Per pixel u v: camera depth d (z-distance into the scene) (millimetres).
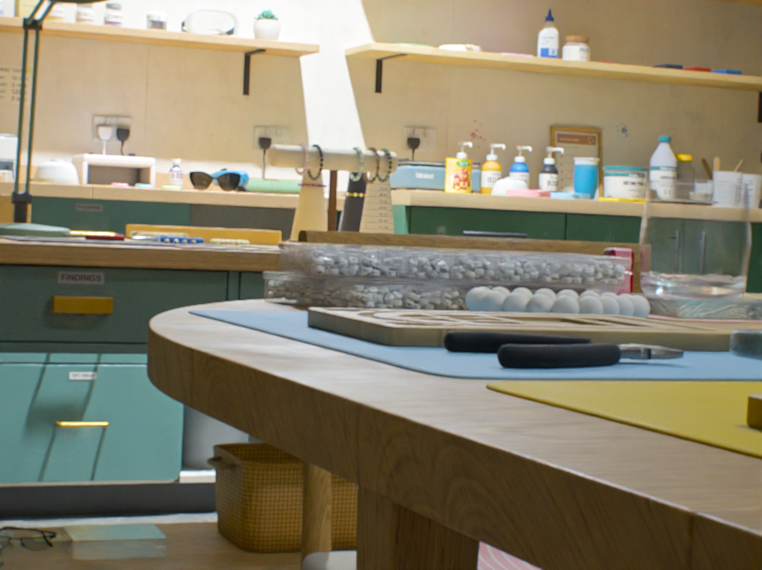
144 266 2423
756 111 5595
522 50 5236
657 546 355
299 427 580
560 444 442
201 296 2484
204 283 2485
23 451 4107
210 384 688
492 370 653
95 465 4180
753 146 5597
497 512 429
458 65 5148
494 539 431
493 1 5188
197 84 4827
